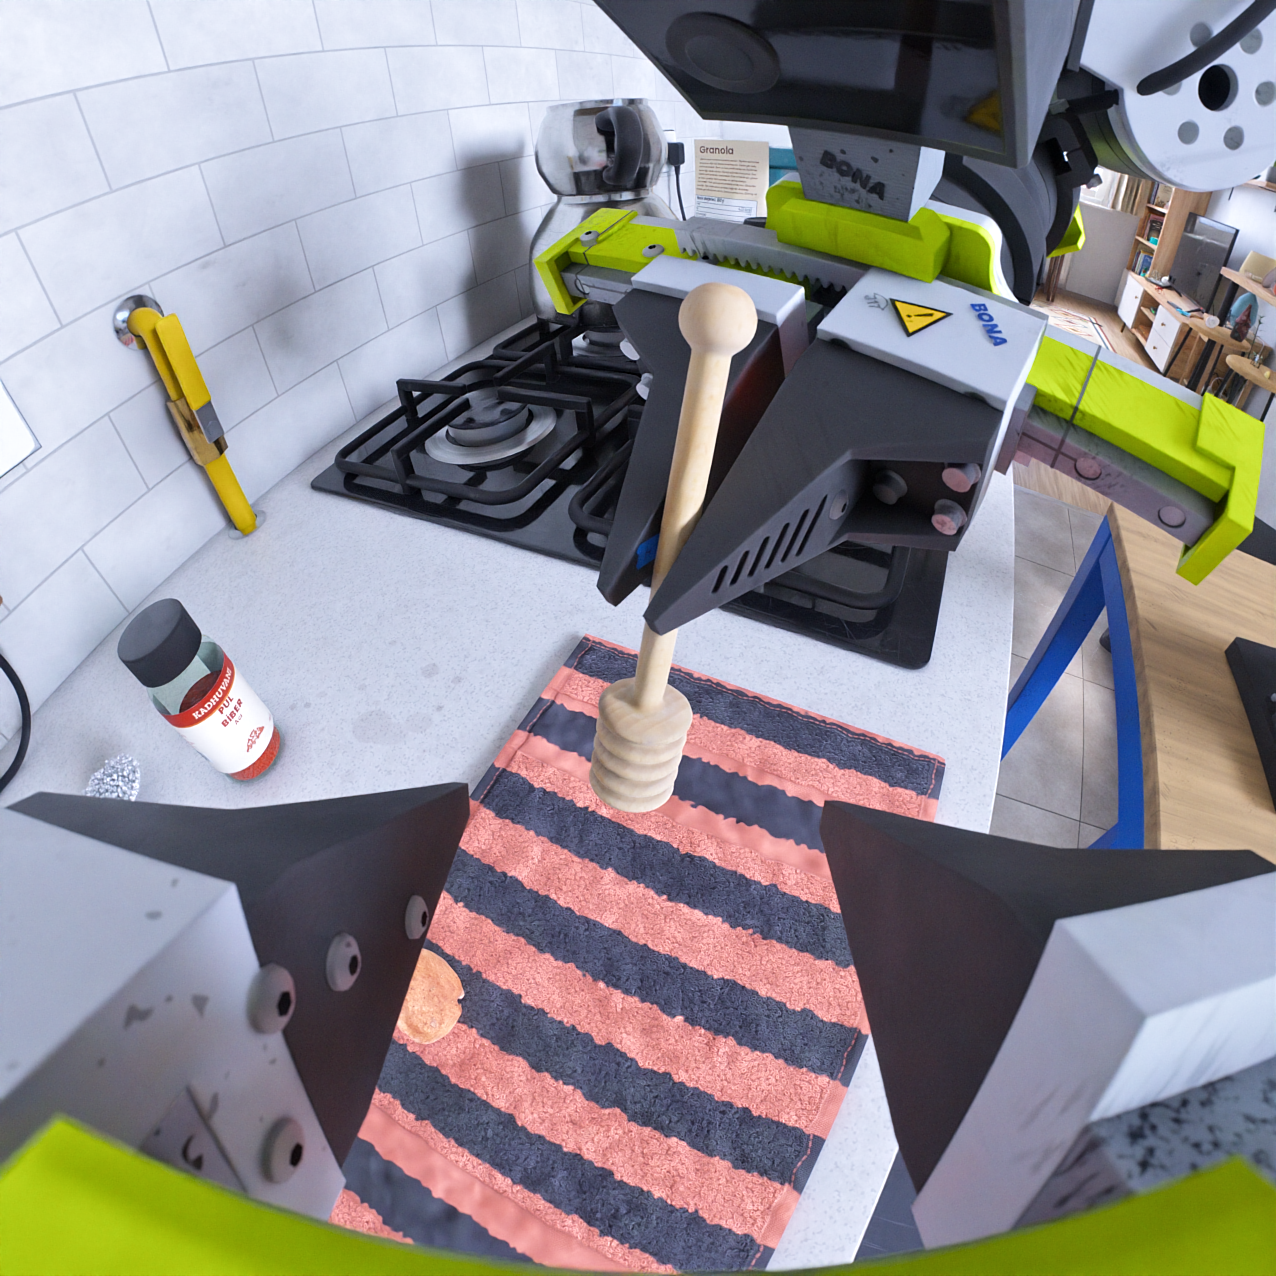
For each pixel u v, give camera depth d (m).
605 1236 0.140
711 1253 0.134
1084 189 3.424
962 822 0.245
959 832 0.066
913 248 0.092
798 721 0.286
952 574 0.355
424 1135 0.165
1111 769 1.159
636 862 0.243
